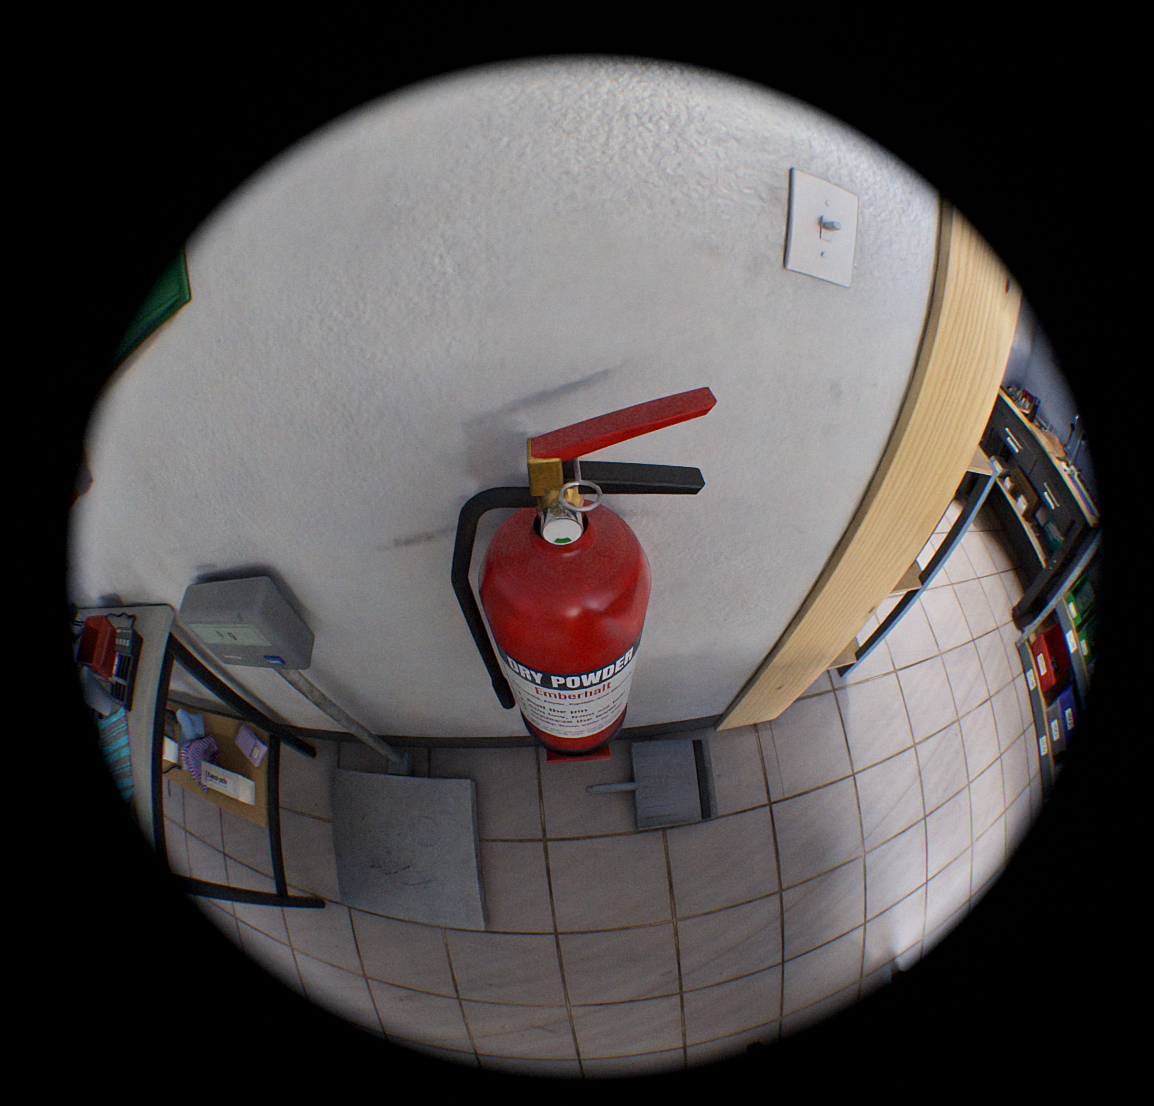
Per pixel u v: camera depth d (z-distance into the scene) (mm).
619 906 855
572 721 483
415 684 783
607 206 221
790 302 285
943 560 753
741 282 274
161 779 353
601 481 297
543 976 694
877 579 615
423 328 289
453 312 283
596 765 1116
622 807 1040
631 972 703
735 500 477
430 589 554
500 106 128
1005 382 1189
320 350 279
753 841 949
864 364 329
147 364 188
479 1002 599
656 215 228
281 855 679
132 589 461
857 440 410
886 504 470
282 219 157
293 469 372
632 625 363
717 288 281
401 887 792
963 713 1075
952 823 802
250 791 730
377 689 798
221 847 745
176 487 335
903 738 1073
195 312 183
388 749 969
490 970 696
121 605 495
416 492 425
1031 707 974
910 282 235
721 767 1097
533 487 291
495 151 169
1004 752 898
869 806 951
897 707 1147
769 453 425
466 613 402
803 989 538
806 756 1092
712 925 791
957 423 353
